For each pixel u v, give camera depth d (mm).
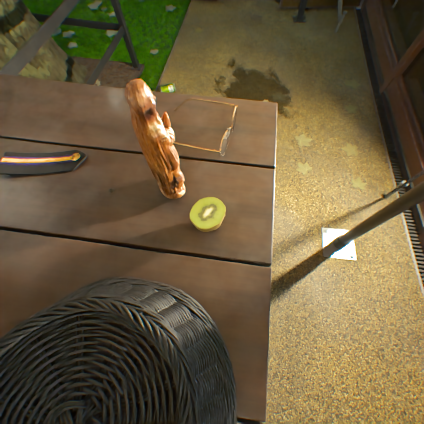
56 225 364
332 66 1822
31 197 387
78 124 465
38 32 961
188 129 459
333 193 1283
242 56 1887
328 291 1044
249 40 1995
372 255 1121
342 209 1237
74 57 1846
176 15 2203
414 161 1263
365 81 1735
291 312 1003
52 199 385
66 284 322
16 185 398
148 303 243
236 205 381
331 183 1314
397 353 935
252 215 372
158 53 1916
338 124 1531
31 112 480
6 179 404
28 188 395
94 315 222
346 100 1640
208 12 2209
